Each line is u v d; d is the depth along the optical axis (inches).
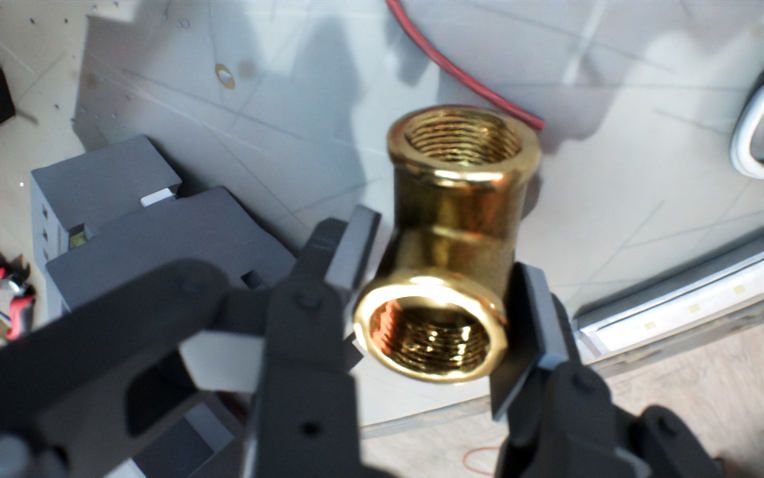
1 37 6.27
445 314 4.78
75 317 2.27
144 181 6.28
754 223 5.20
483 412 9.07
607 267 6.21
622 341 6.42
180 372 2.95
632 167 5.26
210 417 5.09
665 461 2.81
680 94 4.58
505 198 3.95
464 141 4.78
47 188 5.34
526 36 4.69
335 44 5.26
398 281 3.68
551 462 2.49
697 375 50.40
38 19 5.91
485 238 4.14
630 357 7.18
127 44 5.87
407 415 9.75
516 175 3.75
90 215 5.51
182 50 5.75
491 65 4.98
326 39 5.25
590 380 3.21
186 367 2.93
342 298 3.46
